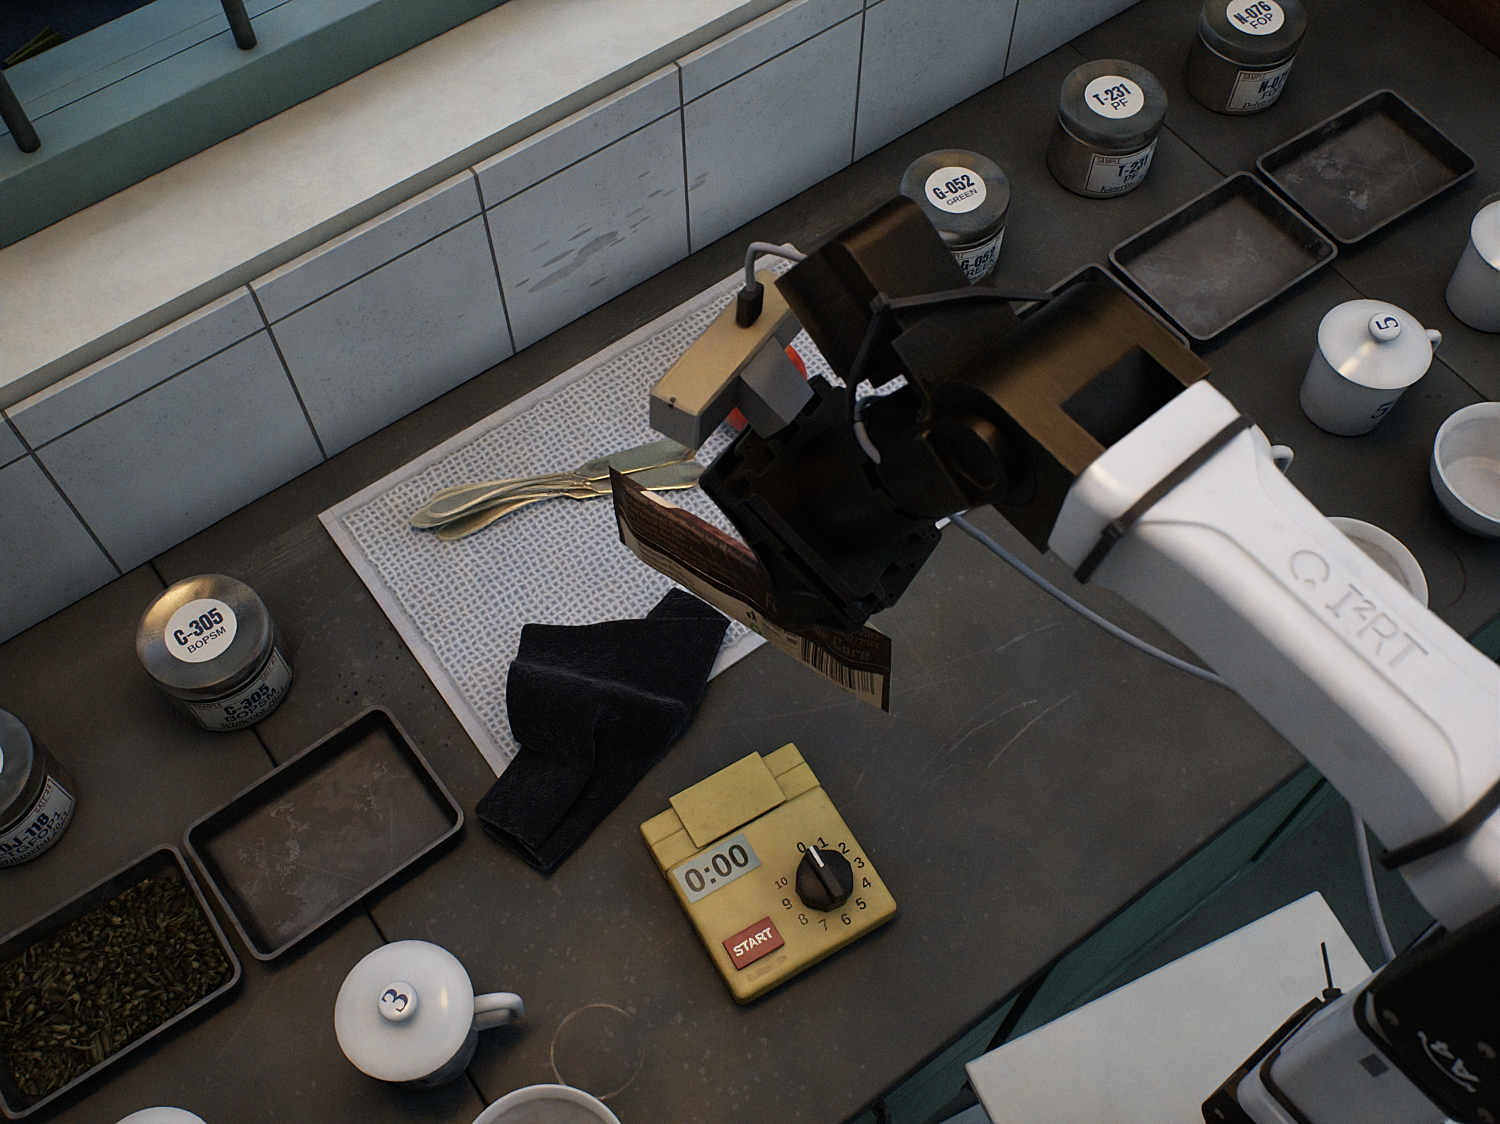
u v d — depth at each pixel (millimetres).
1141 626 1001
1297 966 904
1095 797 945
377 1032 808
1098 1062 879
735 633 997
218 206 919
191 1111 861
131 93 902
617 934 907
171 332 893
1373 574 501
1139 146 1131
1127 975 1783
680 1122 856
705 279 1142
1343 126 1198
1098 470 516
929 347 584
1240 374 1096
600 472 1045
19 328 877
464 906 916
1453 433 1031
